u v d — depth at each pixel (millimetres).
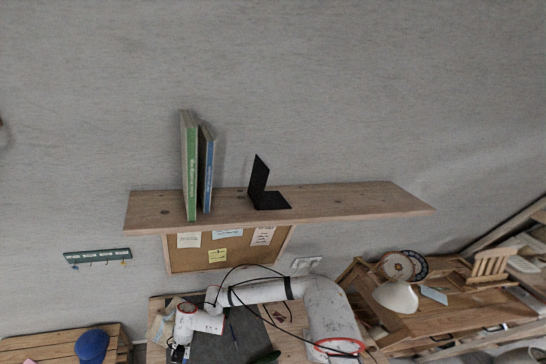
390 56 504
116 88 467
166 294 1178
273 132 595
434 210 666
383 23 457
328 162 699
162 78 466
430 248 1274
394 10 444
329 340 486
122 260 902
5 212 647
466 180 873
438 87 576
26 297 990
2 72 419
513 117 684
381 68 520
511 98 634
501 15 479
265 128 584
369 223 987
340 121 603
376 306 1147
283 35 445
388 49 493
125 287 1060
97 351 1143
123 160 587
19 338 1231
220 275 1120
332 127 612
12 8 363
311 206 644
